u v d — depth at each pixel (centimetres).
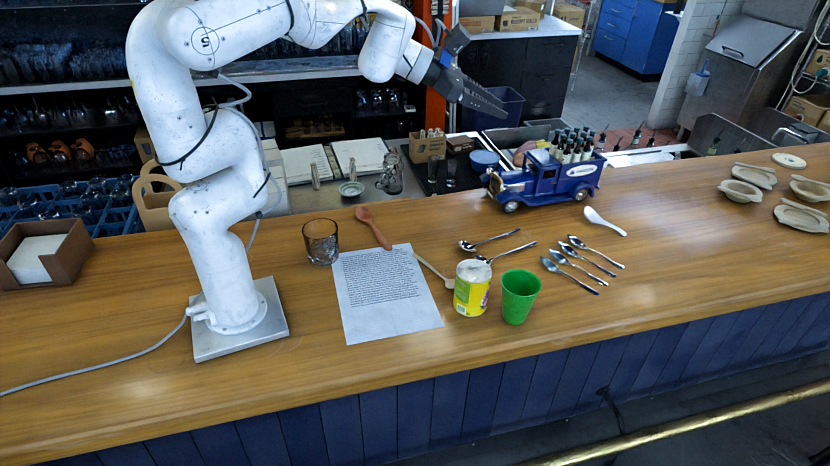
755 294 110.0
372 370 90.2
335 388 88.9
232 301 90.9
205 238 80.1
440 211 134.1
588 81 545.0
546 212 134.9
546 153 135.2
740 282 112.5
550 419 184.3
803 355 214.1
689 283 111.9
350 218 130.4
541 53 373.3
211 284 87.5
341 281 109.9
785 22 335.0
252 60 283.9
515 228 128.3
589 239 125.0
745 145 212.1
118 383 86.6
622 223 131.3
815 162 163.5
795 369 220.8
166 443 131.1
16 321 98.0
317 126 301.8
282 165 147.0
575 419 189.9
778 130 213.3
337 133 306.7
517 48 365.5
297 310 102.3
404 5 306.3
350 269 113.3
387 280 110.5
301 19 73.5
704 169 157.6
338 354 93.0
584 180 136.9
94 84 255.6
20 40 263.8
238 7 61.9
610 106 484.5
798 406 206.5
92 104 292.2
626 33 552.8
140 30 66.9
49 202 163.6
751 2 357.1
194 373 88.7
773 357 205.9
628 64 557.1
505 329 99.2
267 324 96.5
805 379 218.1
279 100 279.3
